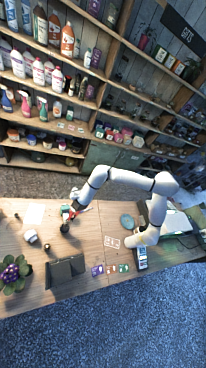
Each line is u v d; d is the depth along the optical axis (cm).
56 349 112.3
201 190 389.8
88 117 179.0
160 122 192.8
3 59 111.6
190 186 389.3
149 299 165.0
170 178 51.2
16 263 59.3
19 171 191.7
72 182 219.9
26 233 71.4
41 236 78.8
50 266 56.1
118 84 129.3
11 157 188.4
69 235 85.7
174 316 166.0
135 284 168.8
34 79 116.4
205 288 208.3
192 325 168.6
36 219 82.9
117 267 86.7
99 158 198.2
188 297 188.4
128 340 134.8
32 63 115.8
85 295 141.4
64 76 135.8
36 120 140.7
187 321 169.2
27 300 61.5
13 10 84.3
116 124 196.5
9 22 87.7
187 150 257.8
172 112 164.4
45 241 78.2
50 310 123.8
